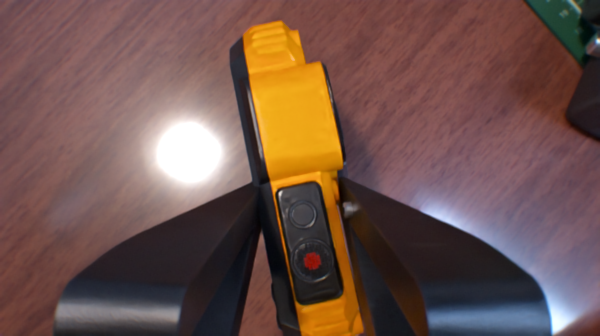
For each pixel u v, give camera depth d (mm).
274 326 188
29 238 194
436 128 199
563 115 199
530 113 200
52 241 194
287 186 128
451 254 83
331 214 130
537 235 192
